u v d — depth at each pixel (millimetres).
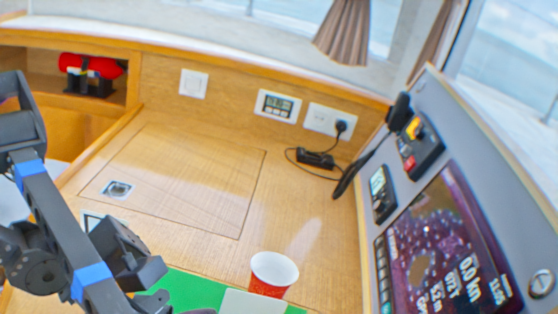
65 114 2180
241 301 601
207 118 1311
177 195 989
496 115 1538
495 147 500
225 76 1194
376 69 1152
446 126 680
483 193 505
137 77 1276
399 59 1092
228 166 1118
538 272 351
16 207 942
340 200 1064
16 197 970
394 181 821
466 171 567
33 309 709
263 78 1159
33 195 462
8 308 705
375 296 699
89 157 1074
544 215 366
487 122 548
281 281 705
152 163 1088
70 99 1412
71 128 2307
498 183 476
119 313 398
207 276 806
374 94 1188
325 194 1075
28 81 1601
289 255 873
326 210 1018
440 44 862
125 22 1469
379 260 712
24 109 550
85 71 1437
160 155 1124
